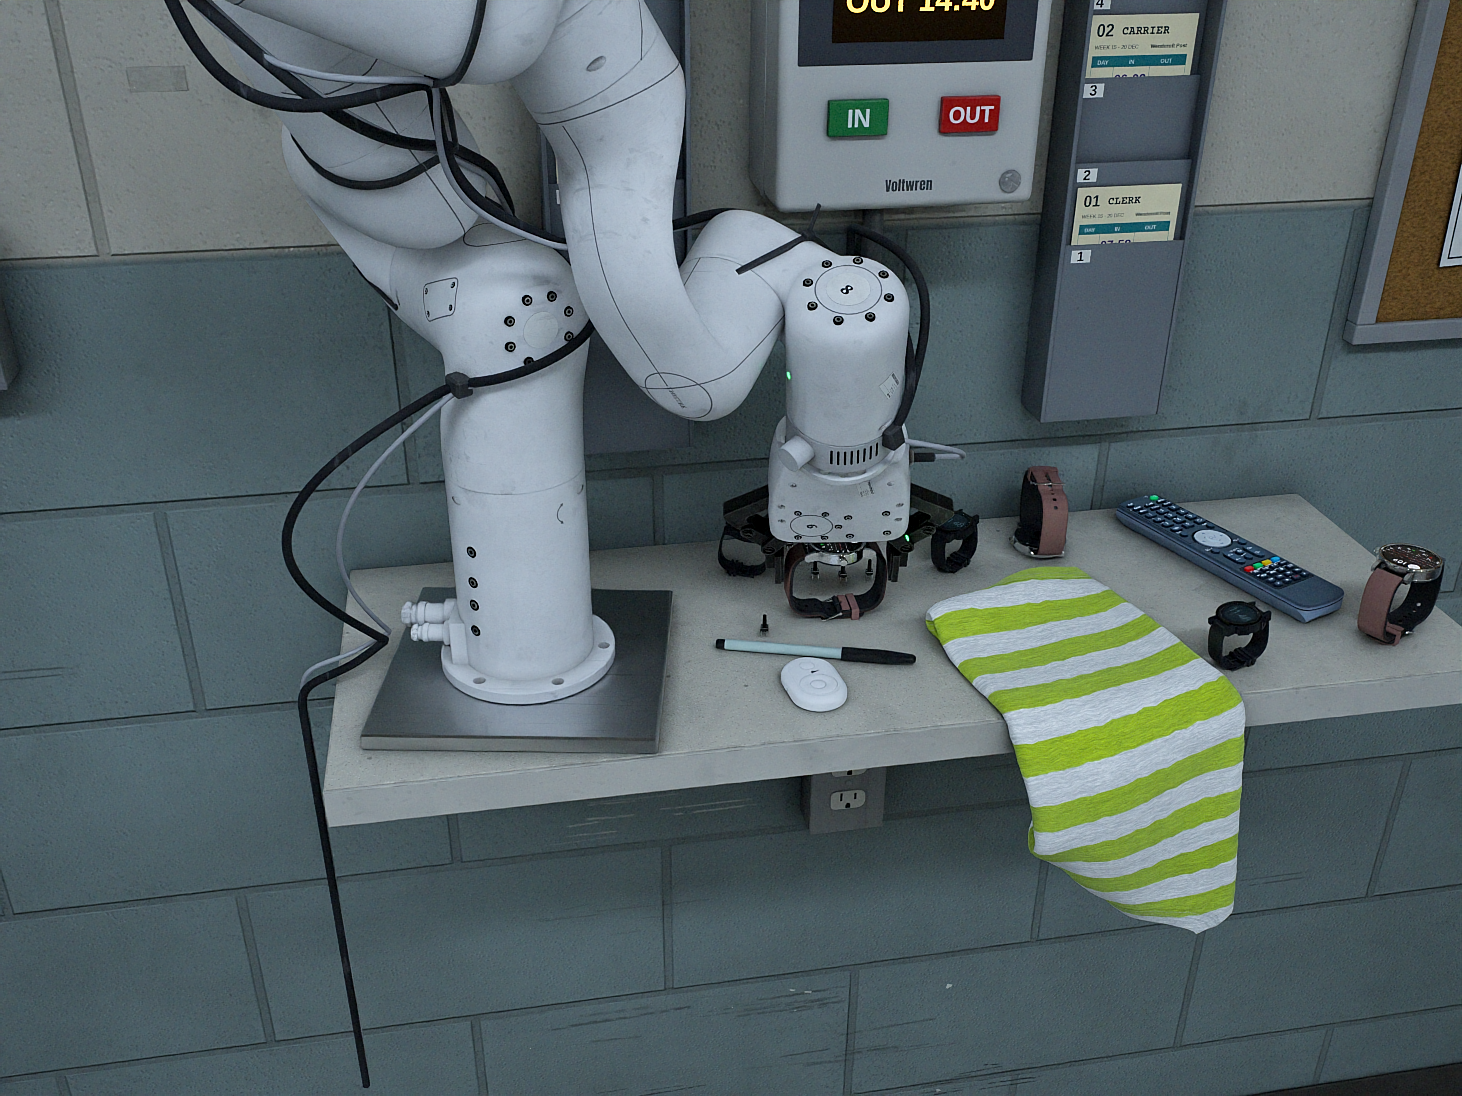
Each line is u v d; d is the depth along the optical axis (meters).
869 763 0.964
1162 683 0.989
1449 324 1.215
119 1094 1.376
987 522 1.235
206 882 1.276
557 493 0.914
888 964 1.483
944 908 1.459
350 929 1.331
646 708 0.956
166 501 1.099
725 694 0.995
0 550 1.094
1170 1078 1.656
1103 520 1.239
